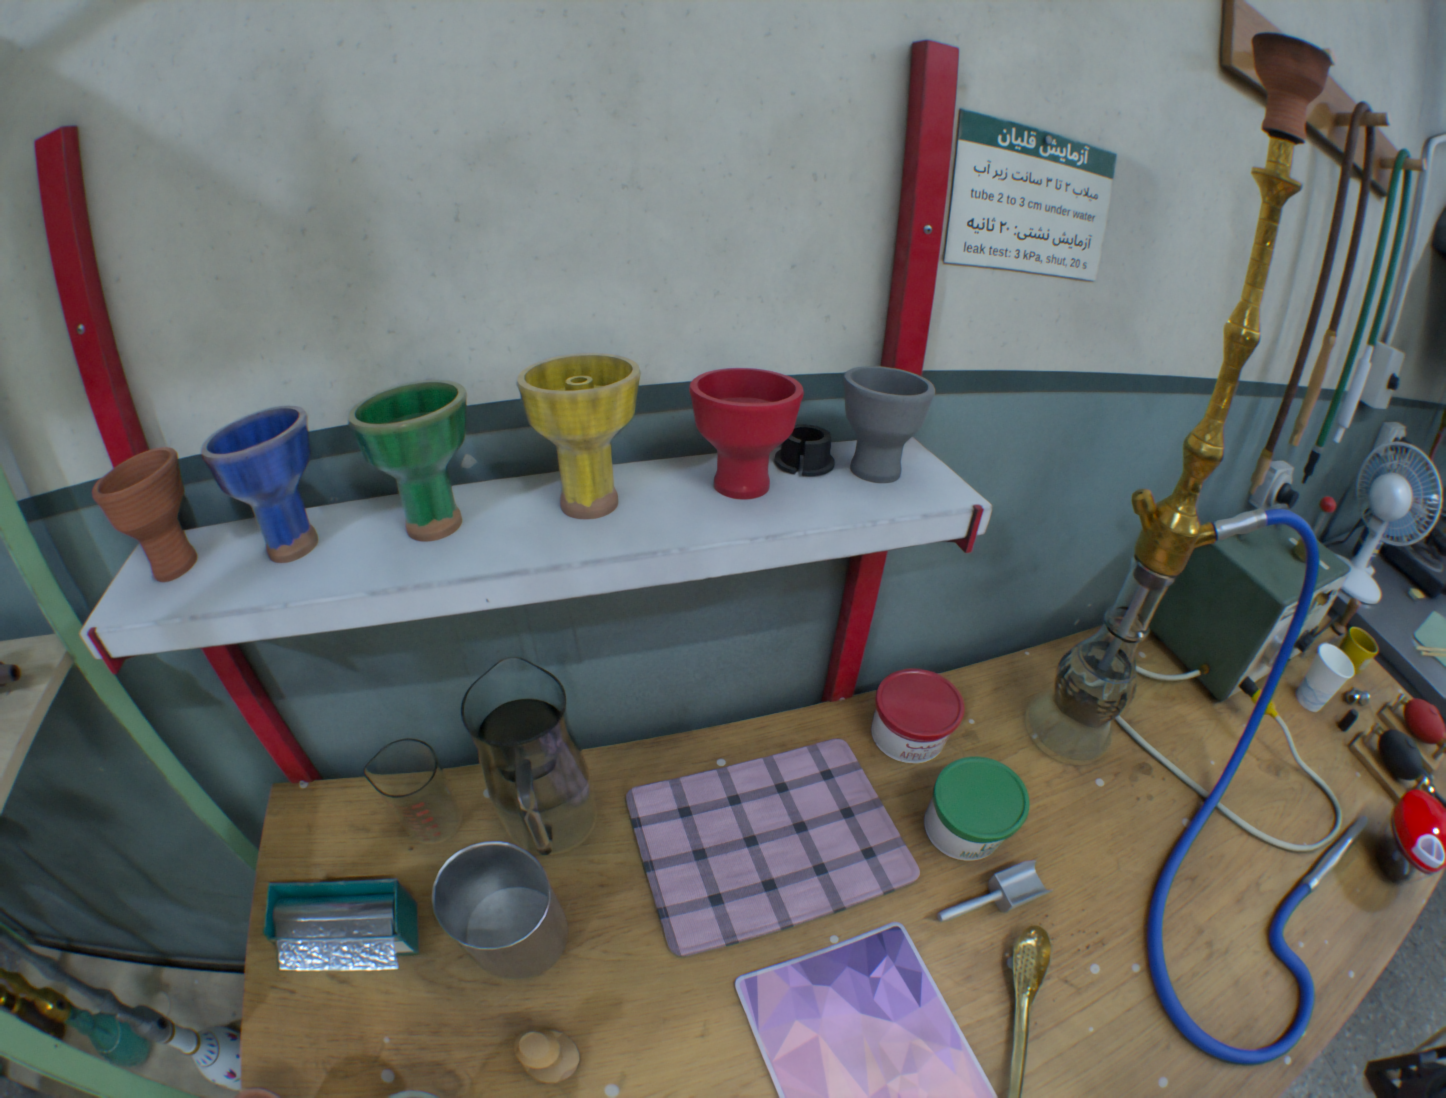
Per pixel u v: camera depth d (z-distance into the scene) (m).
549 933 0.446
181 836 0.633
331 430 0.427
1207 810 0.559
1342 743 0.622
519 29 0.305
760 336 0.489
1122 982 0.426
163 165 0.267
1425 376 0.953
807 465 0.480
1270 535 0.733
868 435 0.454
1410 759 0.504
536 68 0.326
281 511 0.355
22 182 0.211
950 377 0.560
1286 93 0.268
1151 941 0.447
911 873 0.555
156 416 0.364
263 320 0.362
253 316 0.357
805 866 0.566
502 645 0.595
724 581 0.626
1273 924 0.425
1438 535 1.024
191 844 0.647
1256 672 0.697
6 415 0.296
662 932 0.508
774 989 0.459
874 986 0.457
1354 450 0.965
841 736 0.711
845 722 0.729
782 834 0.597
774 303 0.475
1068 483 0.693
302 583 0.354
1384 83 0.427
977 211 0.464
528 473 0.501
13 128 0.182
